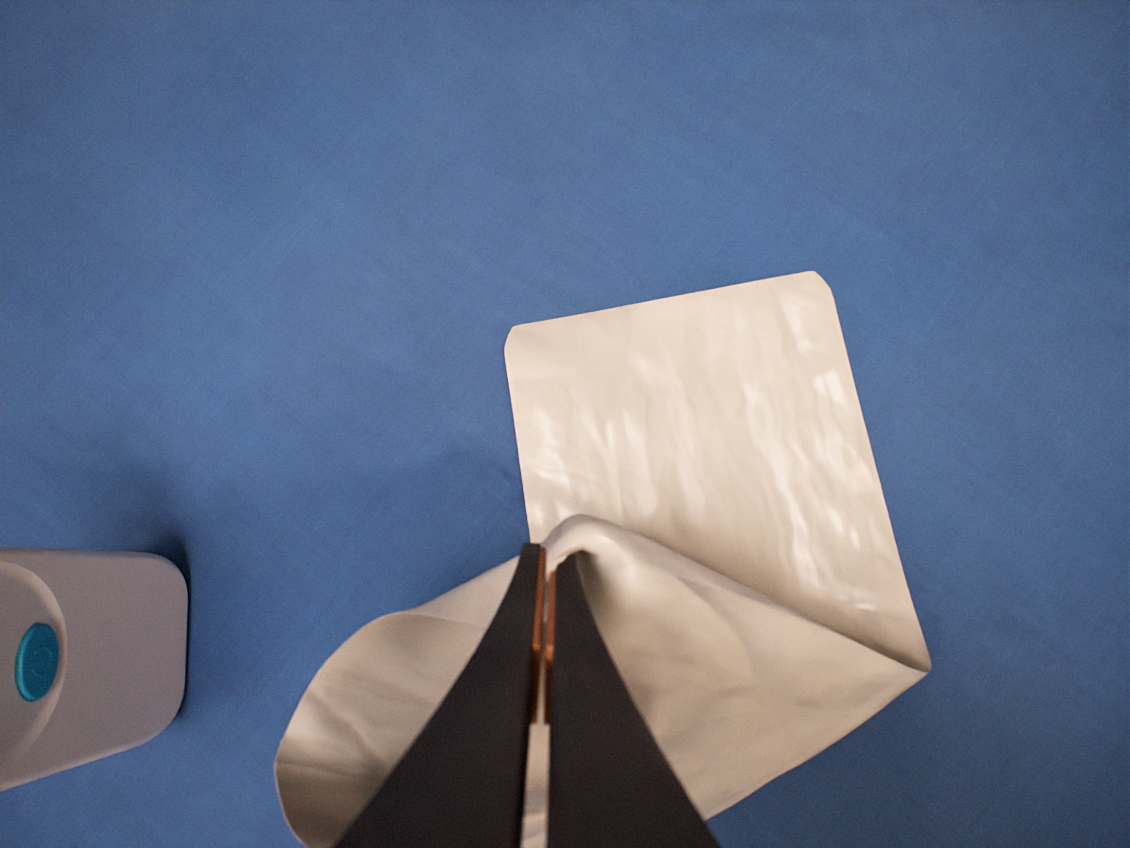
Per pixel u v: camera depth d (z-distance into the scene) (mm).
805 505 235
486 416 257
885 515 233
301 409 265
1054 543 226
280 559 254
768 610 166
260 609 251
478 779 86
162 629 238
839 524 233
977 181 255
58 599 198
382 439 259
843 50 272
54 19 319
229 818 237
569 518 155
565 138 277
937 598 227
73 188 298
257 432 266
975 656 222
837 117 266
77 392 278
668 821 80
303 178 287
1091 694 216
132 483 267
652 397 247
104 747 208
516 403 252
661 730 150
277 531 256
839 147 263
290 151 290
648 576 147
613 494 241
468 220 274
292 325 273
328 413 264
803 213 259
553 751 92
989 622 224
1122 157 250
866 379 244
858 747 220
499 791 84
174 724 246
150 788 242
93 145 302
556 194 272
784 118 268
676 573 153
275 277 278
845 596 228
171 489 265
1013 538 228
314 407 265
